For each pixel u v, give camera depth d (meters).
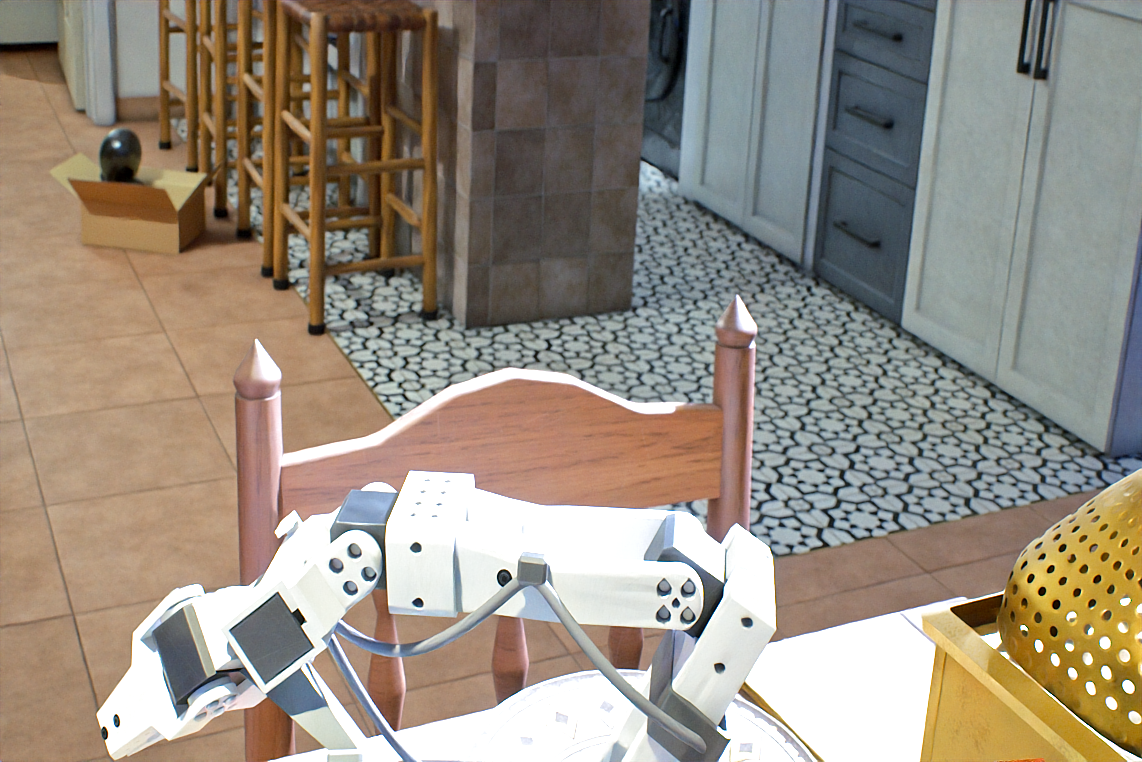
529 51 3.776
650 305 4.191
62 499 2.970
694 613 0.592
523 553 0.591
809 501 3.183
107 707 0.659
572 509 0.637
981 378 3.873
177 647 0.623
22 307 3.870
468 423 1.066
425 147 3.833
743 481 1.162
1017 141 3.641
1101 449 3.472
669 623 0.594
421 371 3.667
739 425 1.150
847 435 3.498
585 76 3.868
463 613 2.698
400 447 1.049
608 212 4.016
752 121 4.732
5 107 5.696
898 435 3.517
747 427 1.154
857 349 3.997
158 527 2.898
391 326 3.920
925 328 4.032
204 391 3.477
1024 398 3.699
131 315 3.870
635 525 0.631
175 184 4.493
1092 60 3.407
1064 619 0.614
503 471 1.084
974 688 0.658
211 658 0.620
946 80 3.880
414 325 3.937
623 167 3.996
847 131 4.285
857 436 3.497
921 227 4.010
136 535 2.864
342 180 4.550
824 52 4.365
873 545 3.028
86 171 4.443
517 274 3.947
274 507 1.016
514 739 0.952
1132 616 0.592
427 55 3.761
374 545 0.606
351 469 1.037
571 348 3.866
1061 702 0.613
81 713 2.354
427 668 2.535
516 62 3.769
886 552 3.005
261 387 0.993
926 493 3.254
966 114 3.823
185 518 2.937
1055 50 3.498
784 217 4.636
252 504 1.010
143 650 0.641
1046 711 0.611
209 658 0.619
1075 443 3.544
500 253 3.906
